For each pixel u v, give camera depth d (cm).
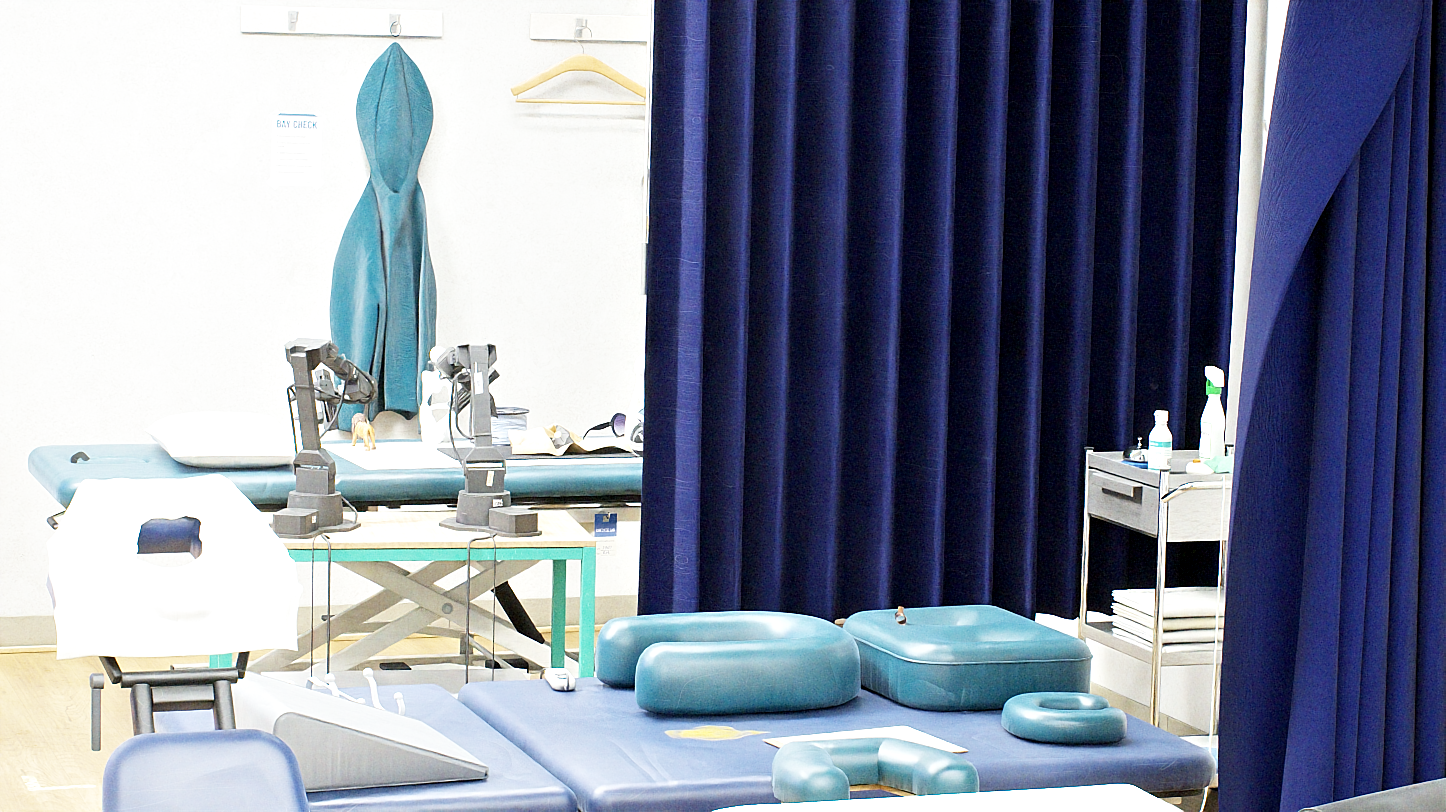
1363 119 526.3
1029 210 772.5
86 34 927.0
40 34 922.8
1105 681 873.4
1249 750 564.9
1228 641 555.5
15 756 805.7
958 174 775.0
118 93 931.8
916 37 766.8
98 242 934.7
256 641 418.2
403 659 877.0
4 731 833.8
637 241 987.9
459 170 967.2
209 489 433.0
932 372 767.9
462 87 964.7
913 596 777.3
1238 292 800.1
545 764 609.5
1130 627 768.2
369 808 566.9
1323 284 540.6
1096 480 768.8
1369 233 537.2
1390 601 547.2
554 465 830.5
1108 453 782.5
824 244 756.1
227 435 804.2
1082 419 780.1
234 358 951.4
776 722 638.6
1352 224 535.2
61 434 937.3
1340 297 536.1
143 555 949.1
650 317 751.8
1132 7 773.6
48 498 938.2
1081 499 783.3
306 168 952.0
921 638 656.8
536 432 851.1
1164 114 786.1
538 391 982.9
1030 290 773.3
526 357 980.5
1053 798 482.7
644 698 639.4
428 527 777.8
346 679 784.9
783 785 494.3
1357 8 527.3
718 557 758.1
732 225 747.8
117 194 934.9
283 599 420.3
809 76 758.1
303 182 952.2
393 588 826.1
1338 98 527.5
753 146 757.2
